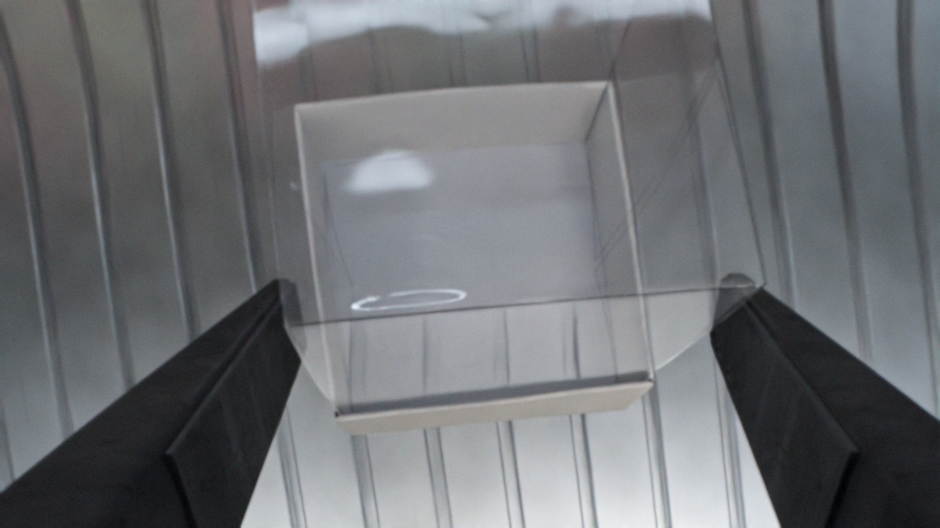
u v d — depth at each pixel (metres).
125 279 0.499
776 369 0.119
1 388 0.507
